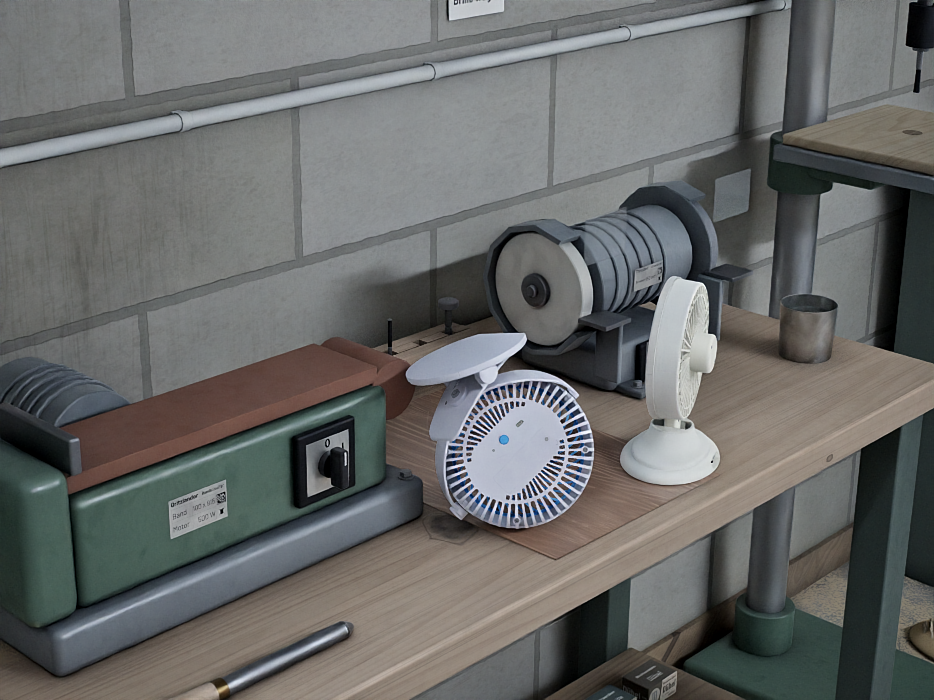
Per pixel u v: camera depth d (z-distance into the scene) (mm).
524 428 1797
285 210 2154
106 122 1918
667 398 1908
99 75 1895
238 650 1595
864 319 3370
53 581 1514
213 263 2088
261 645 1604
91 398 1734
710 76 2768
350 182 2226
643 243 2228
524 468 1795
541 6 2417
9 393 1769
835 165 2588
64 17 1842
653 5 2609
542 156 2503
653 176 2721
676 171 2764
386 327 2347
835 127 2697
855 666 2451
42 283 1909
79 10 1854
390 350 2209
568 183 2564
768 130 2937
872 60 3141
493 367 1760
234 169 2075
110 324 1994
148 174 1980
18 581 1507
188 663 1572
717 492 1931
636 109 2643
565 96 2507
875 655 2421
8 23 1792
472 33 2326
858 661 2445
